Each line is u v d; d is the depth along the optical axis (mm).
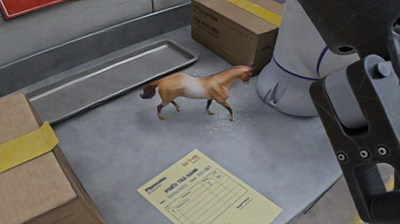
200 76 772
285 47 587
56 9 669
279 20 706
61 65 771
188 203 513
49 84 714
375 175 92
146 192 528
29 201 307
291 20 539
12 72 690
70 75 738
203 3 774
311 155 589
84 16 730
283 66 618
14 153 353
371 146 81
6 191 315
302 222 1294
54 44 729
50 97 707
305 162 577
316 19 126
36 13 644
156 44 851
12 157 349
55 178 331
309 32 519
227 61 813
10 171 335
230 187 537
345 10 106
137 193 527
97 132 632
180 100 706
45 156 354
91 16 743
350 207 1340
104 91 723
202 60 824
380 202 84
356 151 87
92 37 775
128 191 530
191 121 658
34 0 610
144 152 595
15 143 365
